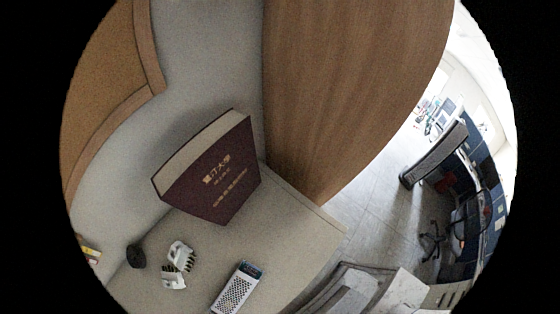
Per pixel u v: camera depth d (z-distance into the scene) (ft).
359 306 1.069
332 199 3.468
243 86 0.839
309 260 0.728
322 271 2.243
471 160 1.915
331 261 2.406
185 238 0.687
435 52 0.168
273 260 0.715
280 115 1.055
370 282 1.611
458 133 1.514
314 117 0.840
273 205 0.975
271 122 1.200
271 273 0.650
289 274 0.655
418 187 3.790
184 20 0.254
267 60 0.767
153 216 0.630
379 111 0.526
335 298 1.386
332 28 0.404
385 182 3.897
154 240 0.567
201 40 0.405
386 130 0.552
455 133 1.629
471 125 1.572
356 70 0.482
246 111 1.020
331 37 0.441
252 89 0.923
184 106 0.570
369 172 4.116
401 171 4.108
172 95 0.471
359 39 0.371
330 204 3.374
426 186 3.822
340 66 0.520
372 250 2.505
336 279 1.806
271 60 0.749
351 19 0.321
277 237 0.826
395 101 0.439
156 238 0.588
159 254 0.508
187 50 0.386
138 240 0.471
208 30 0.390
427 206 3.208
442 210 2.958
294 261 0.721
